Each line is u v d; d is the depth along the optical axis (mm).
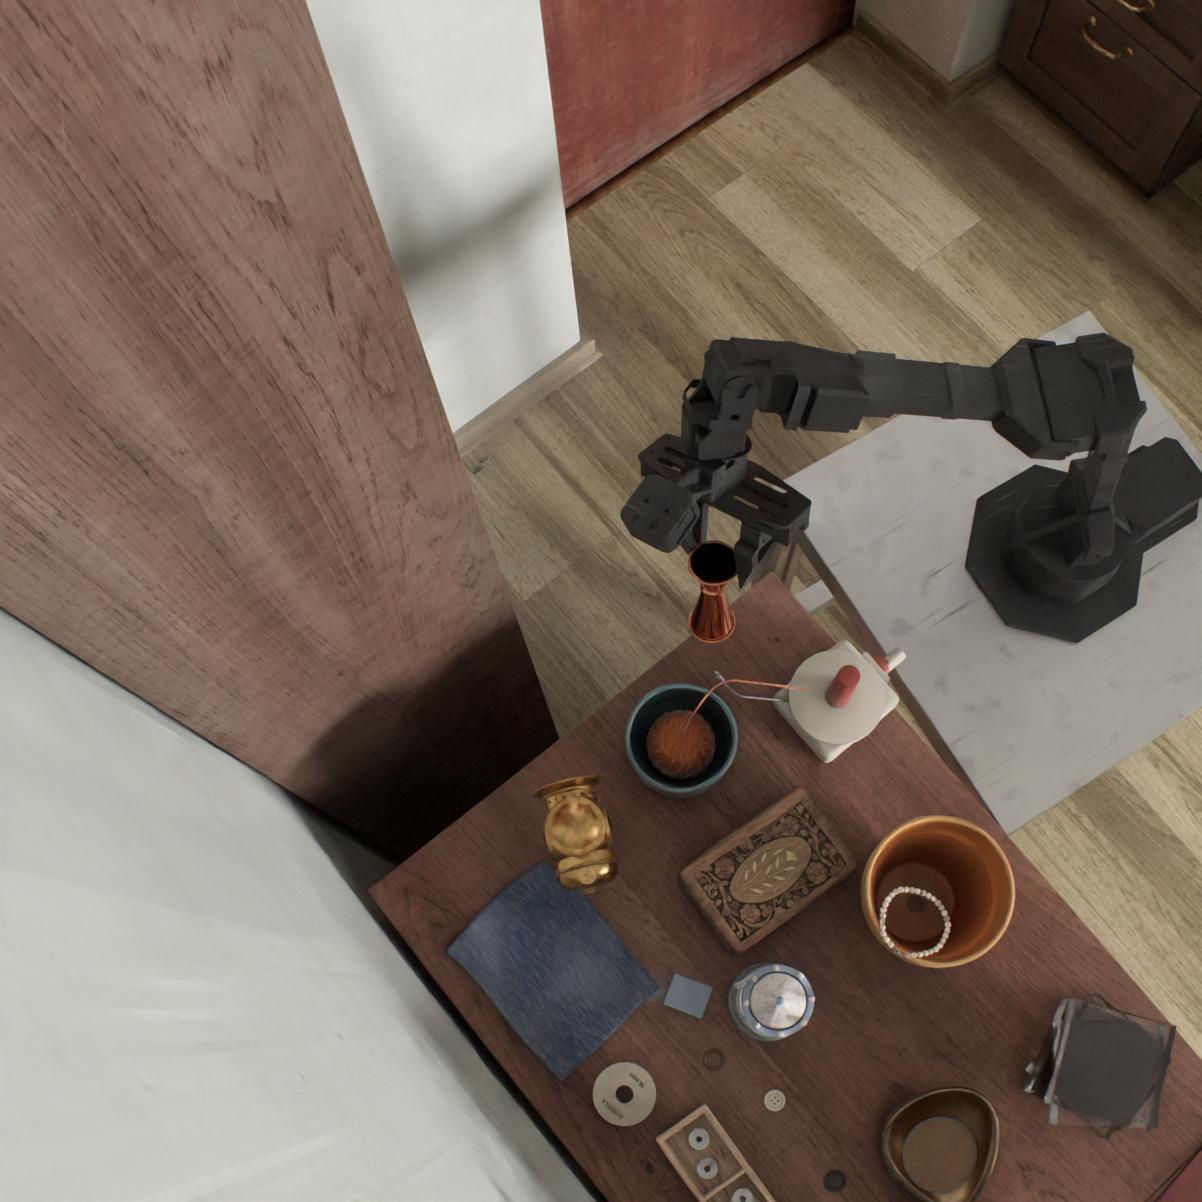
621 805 1318
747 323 2320
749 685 1350
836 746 1298
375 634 1123
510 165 1696
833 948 1267
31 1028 398
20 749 604
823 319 2317
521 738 1783
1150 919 1980
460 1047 1194
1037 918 1267
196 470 735
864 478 1480
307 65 539
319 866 1227
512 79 1547
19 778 571
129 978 520
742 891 1224
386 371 792
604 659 2143
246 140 552
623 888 1293
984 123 2439
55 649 831
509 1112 1164
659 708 1330
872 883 1194
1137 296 2313
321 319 702
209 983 622
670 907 1286
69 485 662
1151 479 1410
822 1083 1228
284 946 837
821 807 1310
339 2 1253
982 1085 1221
